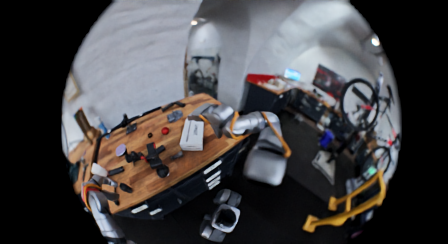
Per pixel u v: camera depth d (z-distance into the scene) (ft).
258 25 3.348
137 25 0.669
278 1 1.545
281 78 7.585
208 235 0.761
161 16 0.923
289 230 1.754
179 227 1.723
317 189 3.069
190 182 1.625
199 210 2.468
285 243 1.284
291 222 2.041
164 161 1.238
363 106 1.167
